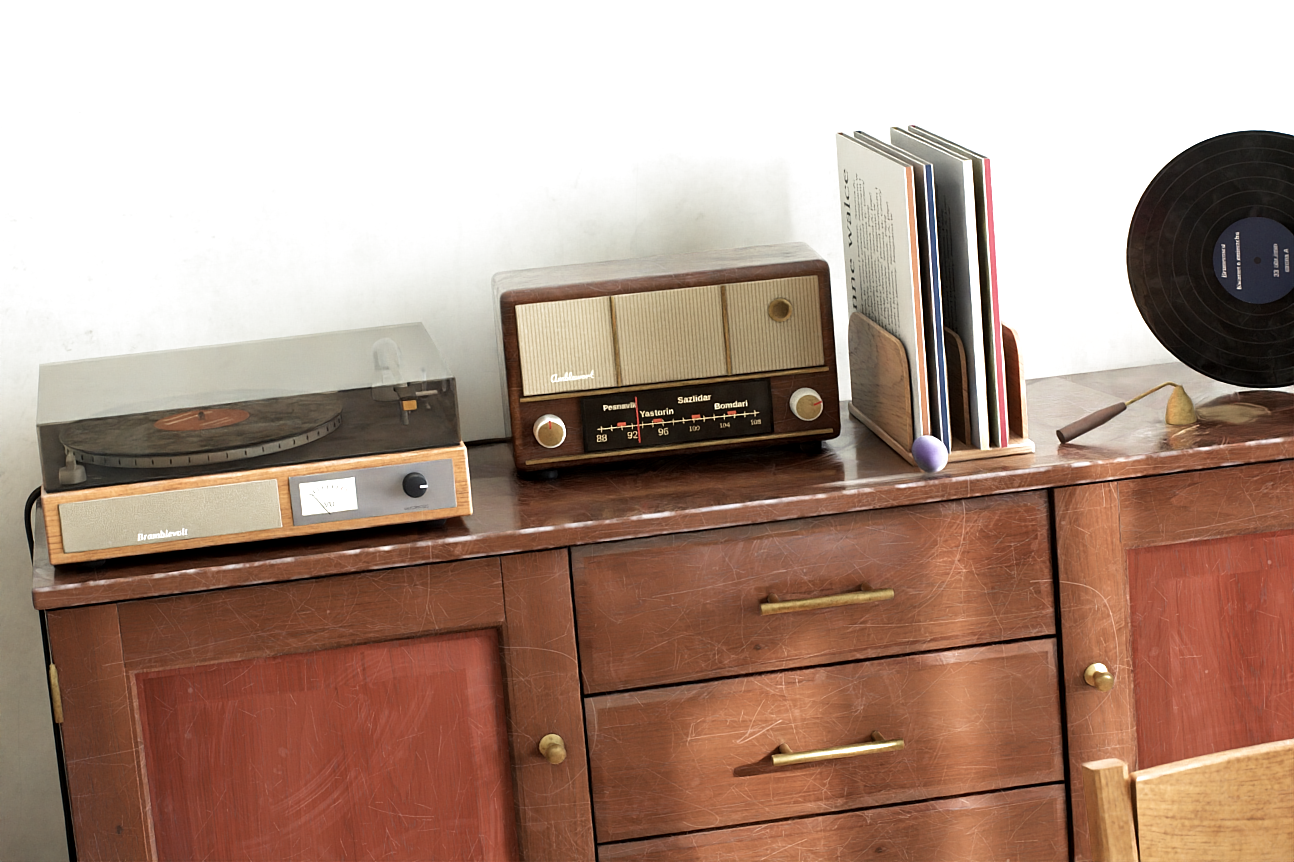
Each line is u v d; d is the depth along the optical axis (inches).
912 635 133.86
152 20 140.57
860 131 143.66
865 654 133.81
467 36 143.05
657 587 131.54
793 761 132.26
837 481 133.31
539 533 129.78
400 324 145.17
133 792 129.54
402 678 130.56
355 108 142.85
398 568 129.57
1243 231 142.28
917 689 134.38
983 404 134.28
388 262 144.51
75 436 133.17
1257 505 135.31
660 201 146.06
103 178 141.59
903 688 134.27
